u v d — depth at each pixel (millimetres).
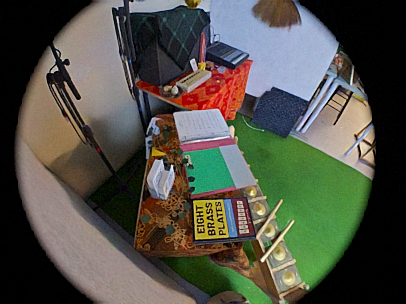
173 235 568
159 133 888
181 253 662
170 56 1090
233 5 1416
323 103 1701
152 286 403
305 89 1573
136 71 1151
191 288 999
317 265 1085
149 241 546
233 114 1909
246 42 1602
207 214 602
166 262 1092
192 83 1160
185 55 1211
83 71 854
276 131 2003
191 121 939
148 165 752
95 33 796
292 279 660
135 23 863
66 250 196
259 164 1704
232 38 1651
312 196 1489
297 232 1265
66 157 1007
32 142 760
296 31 1280
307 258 1128
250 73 1805
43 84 689
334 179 1631
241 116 2212
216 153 821
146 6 966
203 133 883
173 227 565
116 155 1446
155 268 868
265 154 1799
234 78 1382
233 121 2132
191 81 1174
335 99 2854
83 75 866
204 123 936
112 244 550
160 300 322
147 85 1197
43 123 780
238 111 2288
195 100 1104
